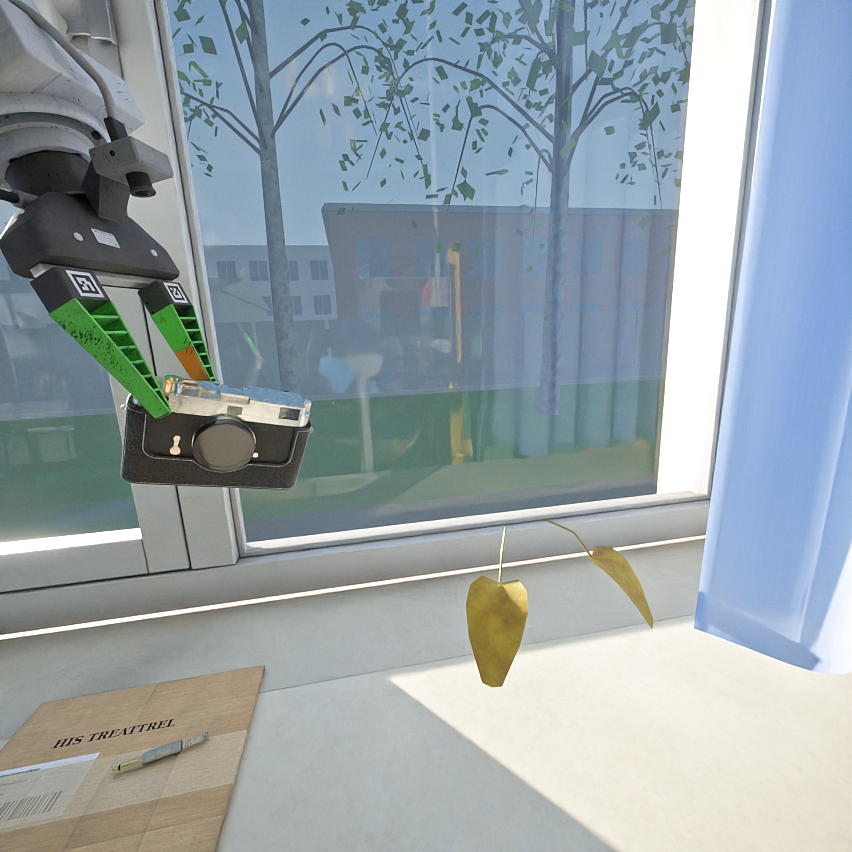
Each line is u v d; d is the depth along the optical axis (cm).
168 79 45.5
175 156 46.5
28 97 26.9
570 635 48.0
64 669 46.0
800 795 30.6
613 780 32.1
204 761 34.5
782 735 35.1
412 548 60.2
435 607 54.1
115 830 29.7
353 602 55.9
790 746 34.2
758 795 30.7
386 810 30.7
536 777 32.6
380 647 47.4
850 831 28.3
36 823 30.4
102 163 28.7
